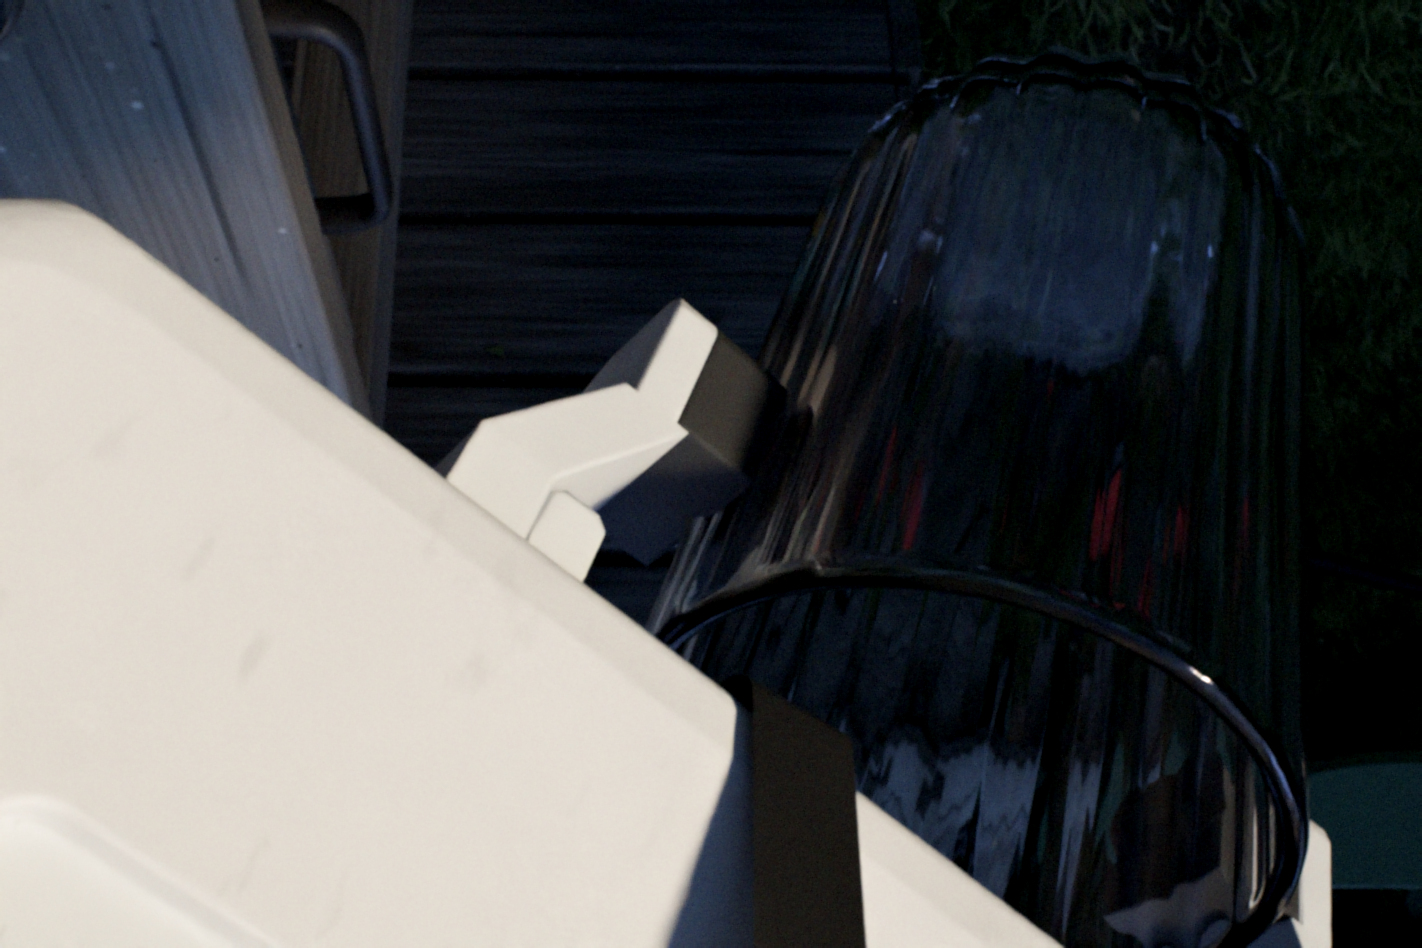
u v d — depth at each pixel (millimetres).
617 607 1048
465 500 120
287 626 105
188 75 449
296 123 633
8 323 103
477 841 105
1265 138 1771
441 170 1196
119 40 436
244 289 542
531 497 133
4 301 103
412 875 101
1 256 105
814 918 114
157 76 449
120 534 101
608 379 165
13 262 105
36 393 102
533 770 111
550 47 1253
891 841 129
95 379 105
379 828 102
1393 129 1728
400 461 118
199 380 109
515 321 1141
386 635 109
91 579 98
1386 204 1883
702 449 153
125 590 99
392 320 1137
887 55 1263
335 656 106
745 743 124
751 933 115
